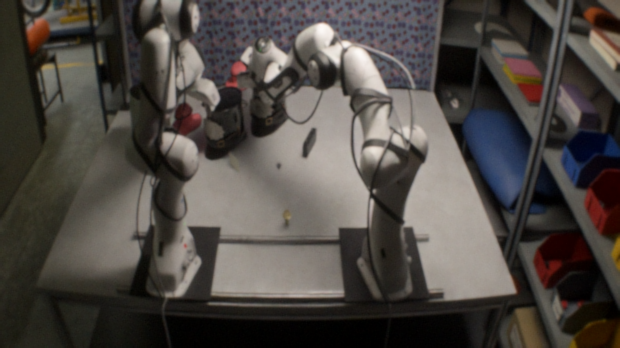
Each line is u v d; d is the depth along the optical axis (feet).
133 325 6.292
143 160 4.178
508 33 8.332
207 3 7.457
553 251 5.794
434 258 5.167
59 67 14.838
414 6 7.549
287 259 5.130
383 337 6.350
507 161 6.827
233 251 5.190
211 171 6.274
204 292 4.613
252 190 6.000
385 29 7.732
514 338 6.296
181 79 5.266
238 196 5.903
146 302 4.617
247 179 6.166
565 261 5.266
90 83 13.785
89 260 4.935
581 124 5.821
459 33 8.197
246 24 7.658
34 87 10.553
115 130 7.010
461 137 10.793
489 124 7.541
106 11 9.354
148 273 4.336
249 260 5.099
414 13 7.604
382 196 4.529
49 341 6.737
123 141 6.779
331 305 4.671
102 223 5.412
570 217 6.545
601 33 4.369
